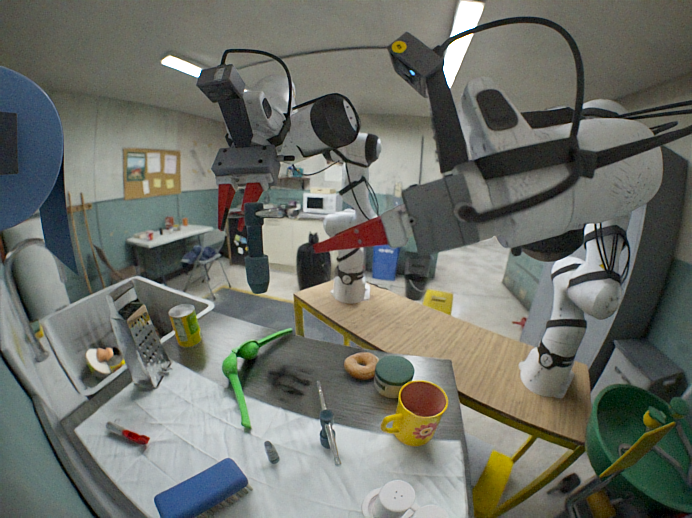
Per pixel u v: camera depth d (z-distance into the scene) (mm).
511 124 119
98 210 1497
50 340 290
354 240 167
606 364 879
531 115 163
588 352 959
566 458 311
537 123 155
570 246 199
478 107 124
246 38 1104
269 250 3201
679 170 498
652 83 545
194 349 504
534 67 1114
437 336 780
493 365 618
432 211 139
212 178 3252
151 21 609
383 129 3014
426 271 3111
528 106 1802
